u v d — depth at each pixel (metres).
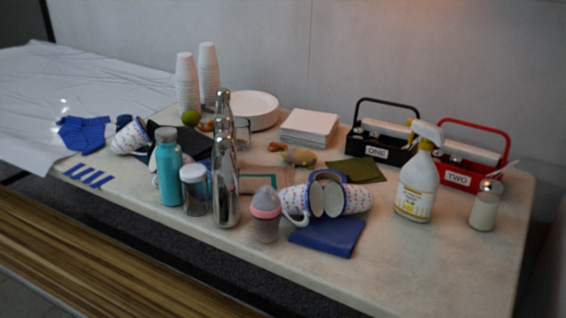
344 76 1.790
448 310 0.969
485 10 1.443
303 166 1.452
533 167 1.576
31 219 1.678
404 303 0.983
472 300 0.994
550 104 1.465
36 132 1.612
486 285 1.032
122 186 1.341
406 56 1.632
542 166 1.559
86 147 1.521
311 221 1.203
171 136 1.158
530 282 1.706
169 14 2.108
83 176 1.383
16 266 1.475
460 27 1.501
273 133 1.641
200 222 1.205
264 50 1.928
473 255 1.115
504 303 0.989
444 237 1.170
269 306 1.906
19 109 1.770
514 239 1.168
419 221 1.211
